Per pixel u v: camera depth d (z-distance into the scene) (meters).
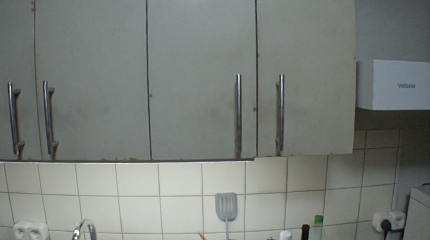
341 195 1.066
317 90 0.684
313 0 0.656
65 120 0.671
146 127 0.680
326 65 0.677
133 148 0.685
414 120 1.049
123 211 1.041
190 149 0.690
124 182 1.028
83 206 1.034
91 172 1.019
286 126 0.692
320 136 0.698
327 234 1.085
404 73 0.616
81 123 0.673
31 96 0.660
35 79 0.658
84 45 0.650
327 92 0.685
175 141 0.687
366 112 1.036
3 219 1.031
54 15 0.638
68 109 0.668
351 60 0.678
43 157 0.680
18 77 0.653
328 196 1.064
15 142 0.630
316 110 0.690
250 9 0.654
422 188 0.970
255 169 1.039
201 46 0.661
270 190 1.051
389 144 1.048
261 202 1.056
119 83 0.665
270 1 0.654
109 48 0.654
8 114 0.663
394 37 1.004
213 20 0.655
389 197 1.077
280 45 0.667
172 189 1.037
